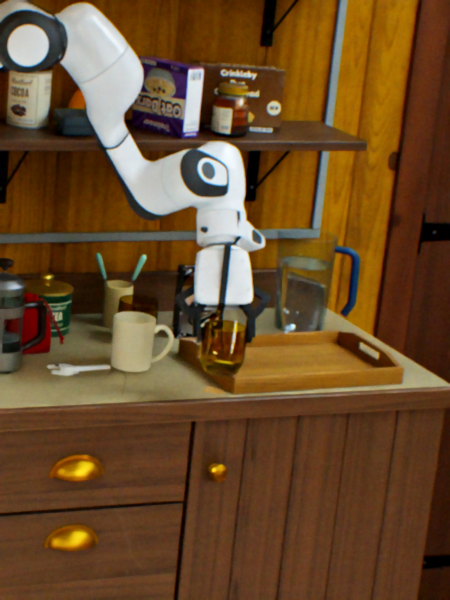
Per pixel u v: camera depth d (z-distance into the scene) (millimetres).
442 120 3725
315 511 3282
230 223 3055
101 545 3153
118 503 3137
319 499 3276
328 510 3291
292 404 3163
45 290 3378
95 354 3317
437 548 4089
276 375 3167
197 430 3142
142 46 3446
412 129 3685
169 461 3143
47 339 3291
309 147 3394
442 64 3659
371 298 3805
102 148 3061
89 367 3177
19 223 3481
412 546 3383
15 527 3083
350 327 3610
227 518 3223
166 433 3123
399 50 3634
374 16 3591
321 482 3266
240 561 3263
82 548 3111
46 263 3528
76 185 3494
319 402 3181
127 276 3572
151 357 3245
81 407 3026
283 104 3587
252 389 3157
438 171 3762
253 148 3355
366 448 3274
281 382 3174
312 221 3687
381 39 3613
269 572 3293
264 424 3184
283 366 3297
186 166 3006
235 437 3172
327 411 3193
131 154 3081
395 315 3820
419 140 3699
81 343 3377
